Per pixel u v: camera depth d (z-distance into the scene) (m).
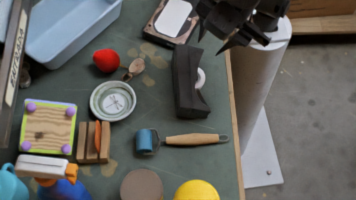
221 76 0.917
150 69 0.923
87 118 0.865
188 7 0.974
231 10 0.655
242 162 1.708
